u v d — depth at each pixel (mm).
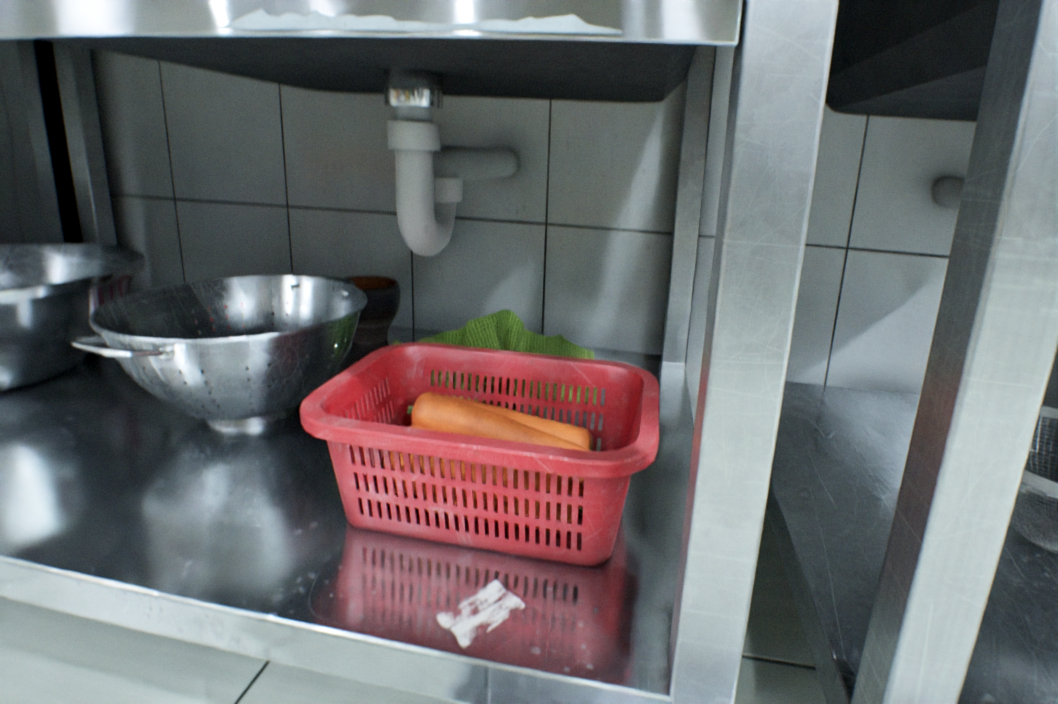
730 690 336
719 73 866
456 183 642
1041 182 244
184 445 597
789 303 276
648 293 968
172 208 1086
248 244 1076
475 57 455
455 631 386
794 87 253
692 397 999
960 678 309
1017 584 488
